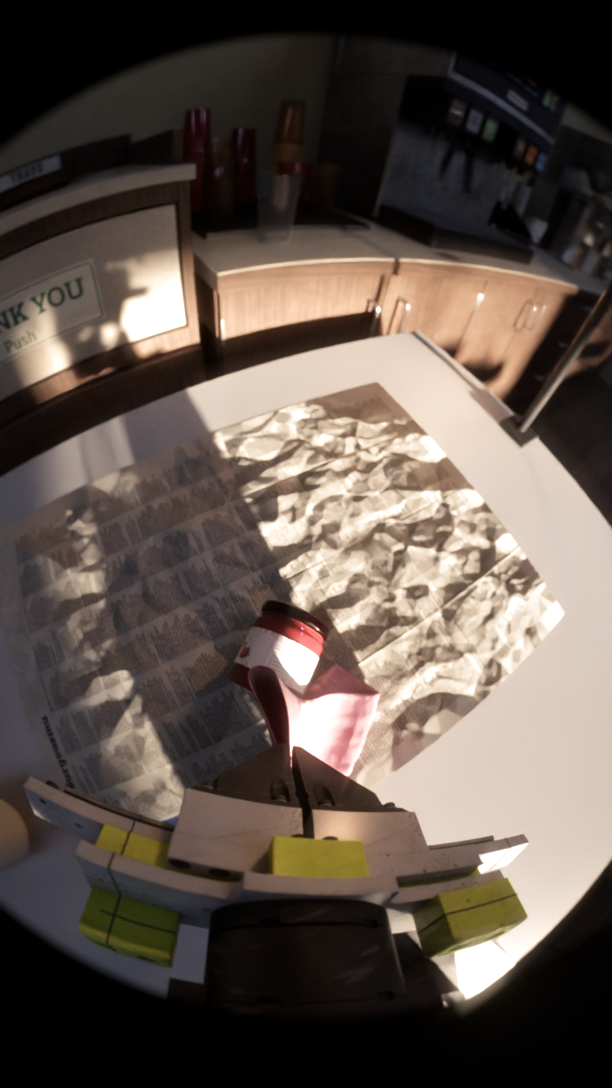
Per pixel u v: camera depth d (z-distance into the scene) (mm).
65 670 281
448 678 330
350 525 405
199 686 299
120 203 298
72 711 262
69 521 360
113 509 376
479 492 458
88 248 329
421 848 86
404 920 67
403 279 673
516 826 247
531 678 336
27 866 157
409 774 278
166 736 271
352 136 601
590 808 250
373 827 95
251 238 560
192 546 368
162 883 56
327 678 309
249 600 348
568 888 192
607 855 208
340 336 746
